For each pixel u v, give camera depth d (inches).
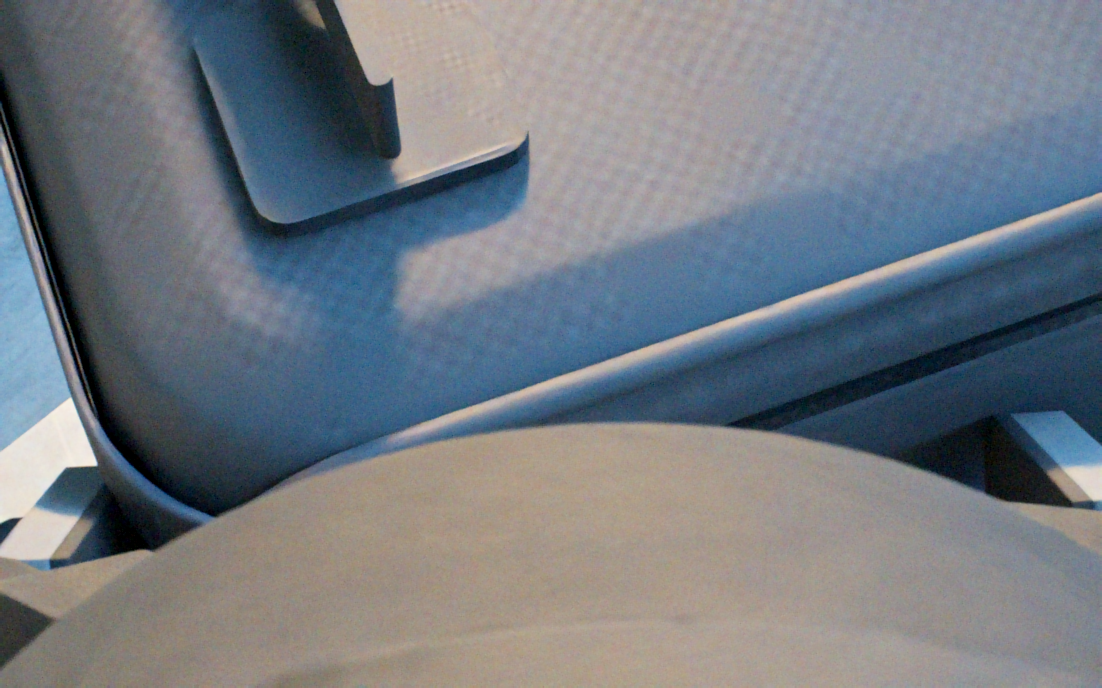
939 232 7.75
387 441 7.37
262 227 7.71
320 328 7.50
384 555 3.13
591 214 7.70
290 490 3.73
